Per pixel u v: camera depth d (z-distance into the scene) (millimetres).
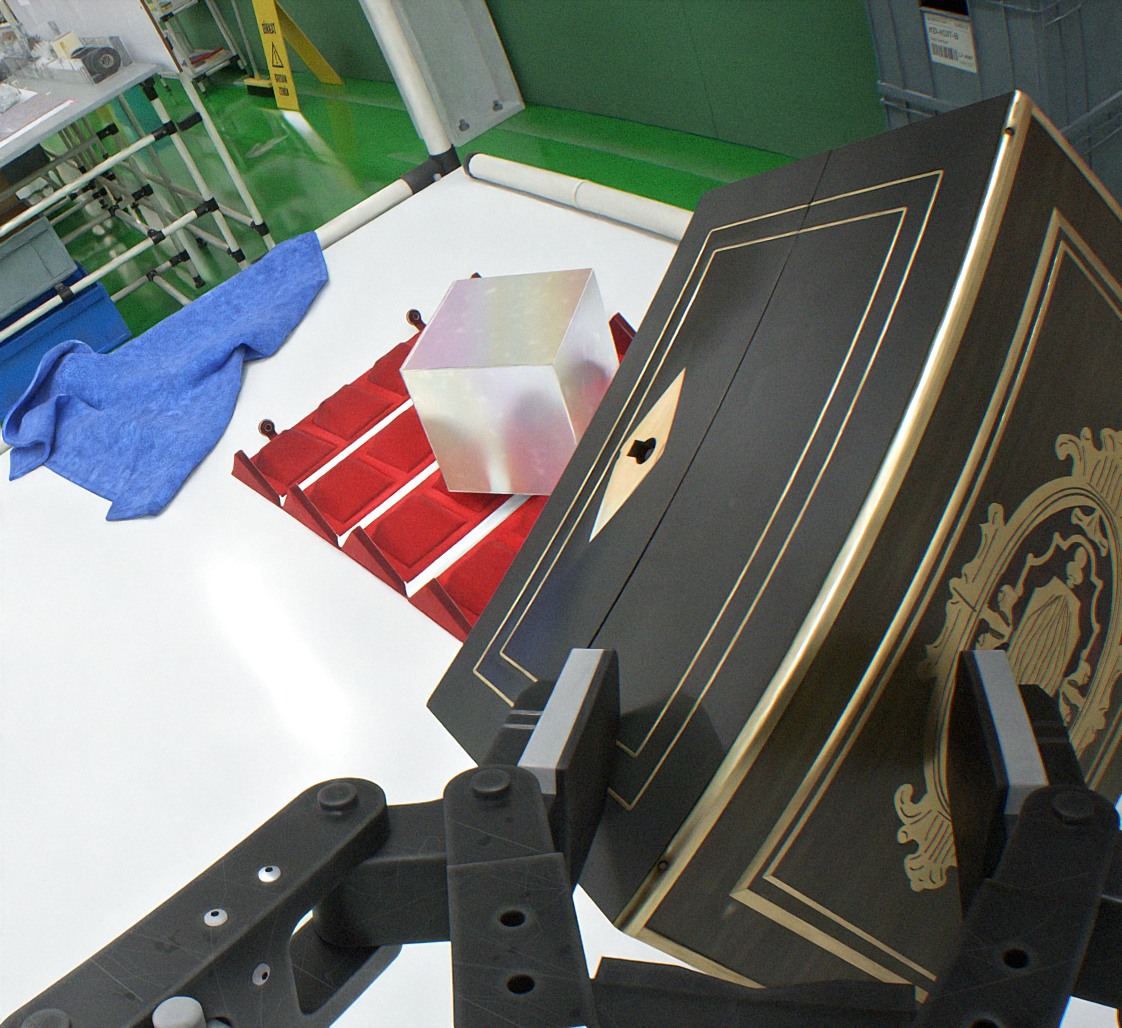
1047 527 103
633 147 2816
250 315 1029
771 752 110
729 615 126
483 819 105
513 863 89
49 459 1012
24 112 3210
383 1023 412
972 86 1042
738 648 120
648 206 748
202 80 6502
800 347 136
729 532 135
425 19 3365
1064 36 848
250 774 575
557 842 114
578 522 189
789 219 154
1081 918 50
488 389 553
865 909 112
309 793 121
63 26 3593
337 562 677
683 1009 69
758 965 114
